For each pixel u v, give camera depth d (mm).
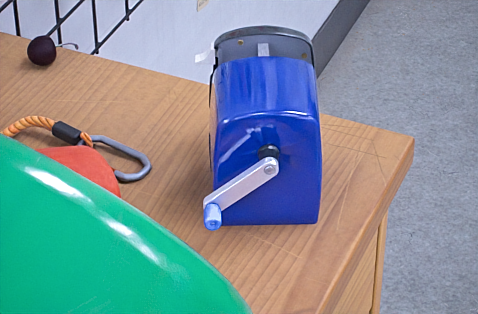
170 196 1047
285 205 1010
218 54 1041
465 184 2324
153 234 202
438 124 2457
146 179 1063
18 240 193
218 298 210
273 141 973
